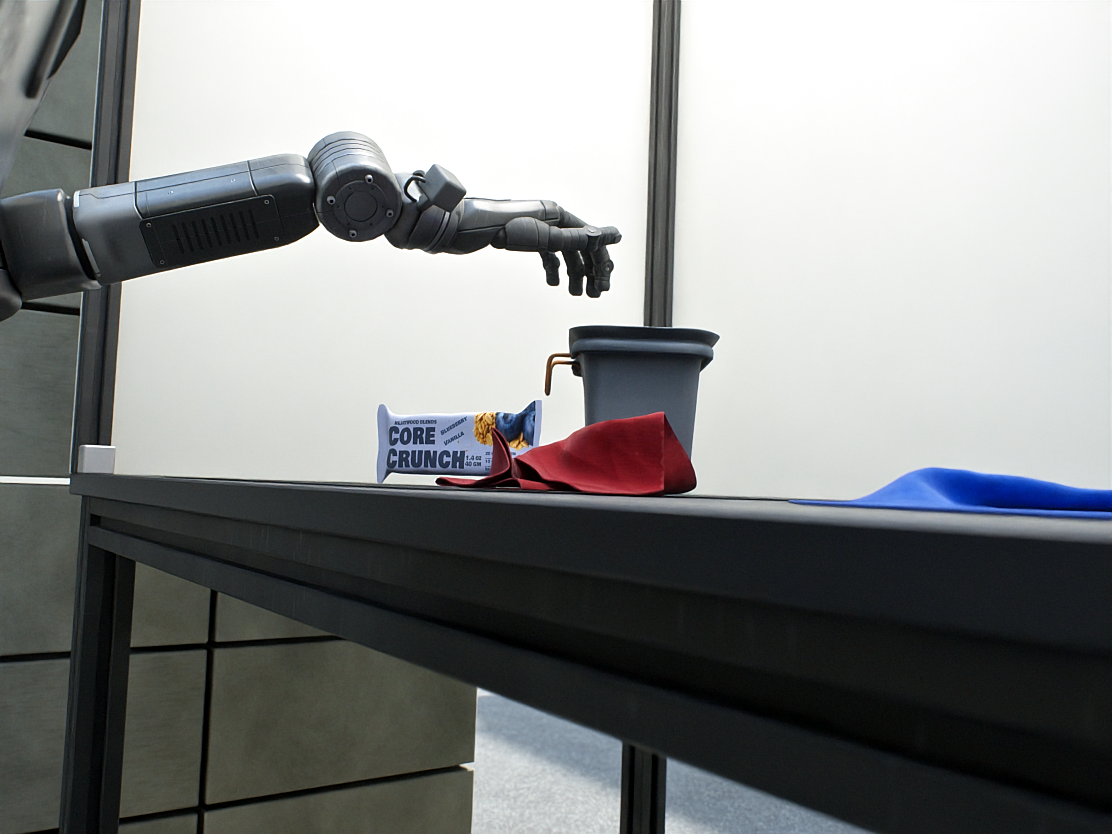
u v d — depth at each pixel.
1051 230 0.929
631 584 0.261
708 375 1.298
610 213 1.344
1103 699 0.160
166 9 1.010
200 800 1.246
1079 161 0.911
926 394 1.027
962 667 0.181
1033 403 0.931
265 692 1.252
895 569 0.183
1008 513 0.266
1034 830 0.168
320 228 1.099
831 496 1.119
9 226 0.692
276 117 1.074
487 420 0.685
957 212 1.012
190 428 1.009
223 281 1.034
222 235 0.736
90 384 0.928
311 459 1.083
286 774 1.264
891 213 1.078
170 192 0.722
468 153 1.215
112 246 0.714
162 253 0.729
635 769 1.281
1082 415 0.893
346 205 0.746
